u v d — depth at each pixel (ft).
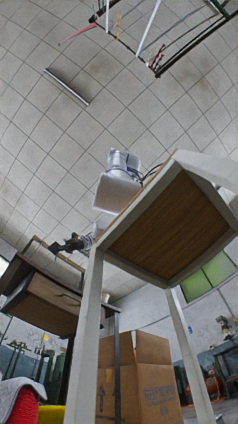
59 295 1.717
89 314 0.769
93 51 6.704
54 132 8.940
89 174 10.182
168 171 1.056
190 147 9.257
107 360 2.054
